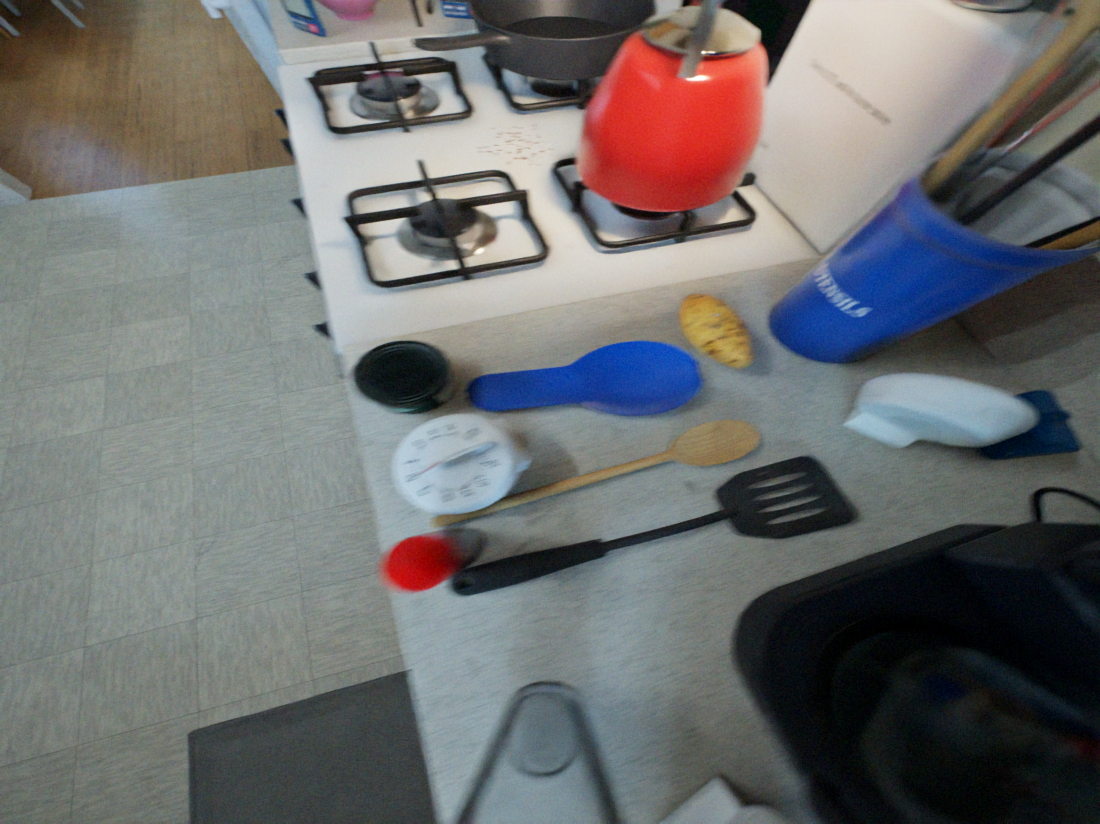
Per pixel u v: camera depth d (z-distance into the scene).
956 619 0.229
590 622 0.261
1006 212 0.252
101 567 1.082
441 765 0.228
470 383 0.323
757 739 0.235
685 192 0.367
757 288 0.385
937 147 0.296
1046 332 0.313
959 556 0.232
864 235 0.252
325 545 1.114
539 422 0.322
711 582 0.272
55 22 2.353
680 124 0.315
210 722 0.941
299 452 1.230
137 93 2.050
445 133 0.511
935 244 0.213
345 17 0.599
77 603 1.044
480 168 0.481
